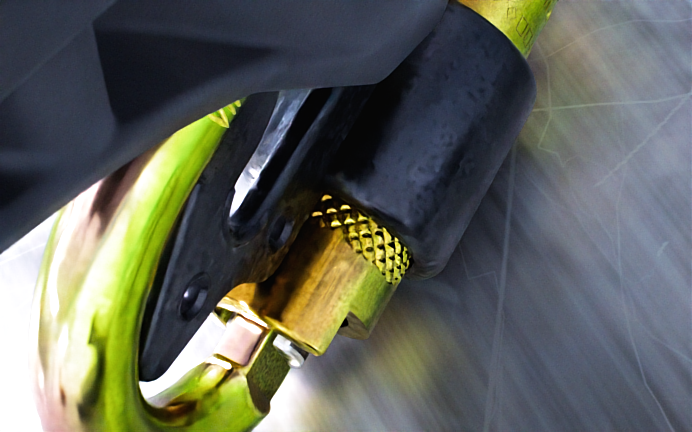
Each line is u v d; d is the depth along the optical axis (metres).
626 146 0.184
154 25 0.099
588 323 0.175
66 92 0.070
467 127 0.164
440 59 0.163
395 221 0.160
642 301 0.175
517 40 0.173
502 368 0.175
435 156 0.162
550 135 0.187
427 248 0.164
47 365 0.127
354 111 0.159
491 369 0.175
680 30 0.189
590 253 0.179
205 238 0.140
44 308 0.125
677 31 0.189
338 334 0.176
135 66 0.089
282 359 0.167
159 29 0.100
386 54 0.144
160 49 0.096
